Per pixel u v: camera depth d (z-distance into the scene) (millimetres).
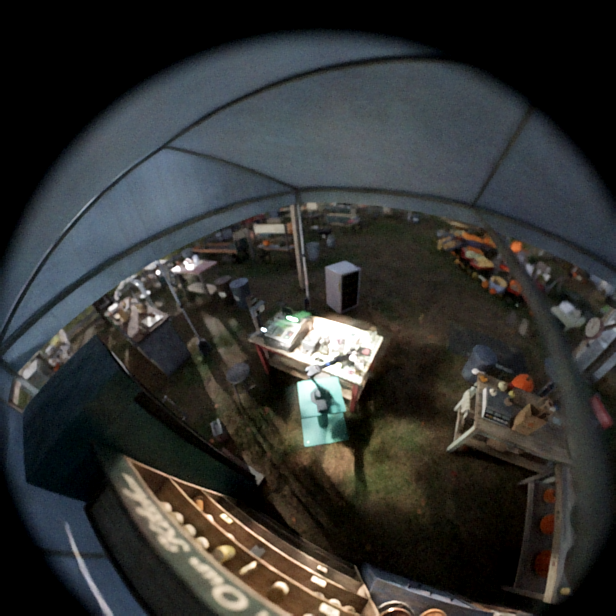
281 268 5682
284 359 2876
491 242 6634
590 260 1143
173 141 839
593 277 6387
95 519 476
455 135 661
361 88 497
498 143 578
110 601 263
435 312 3989
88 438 534
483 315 3930
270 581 623
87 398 531
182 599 364
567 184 539
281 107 672
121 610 263
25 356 639
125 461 629
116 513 512
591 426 147
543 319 310
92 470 554
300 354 2317
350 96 562
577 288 5534
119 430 664
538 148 450
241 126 842
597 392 2317
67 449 452
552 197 742
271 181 1993
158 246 1312
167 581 393
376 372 3046
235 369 2437
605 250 850
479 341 3392
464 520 1657
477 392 1870
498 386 1877
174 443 975
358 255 6099
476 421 1657
